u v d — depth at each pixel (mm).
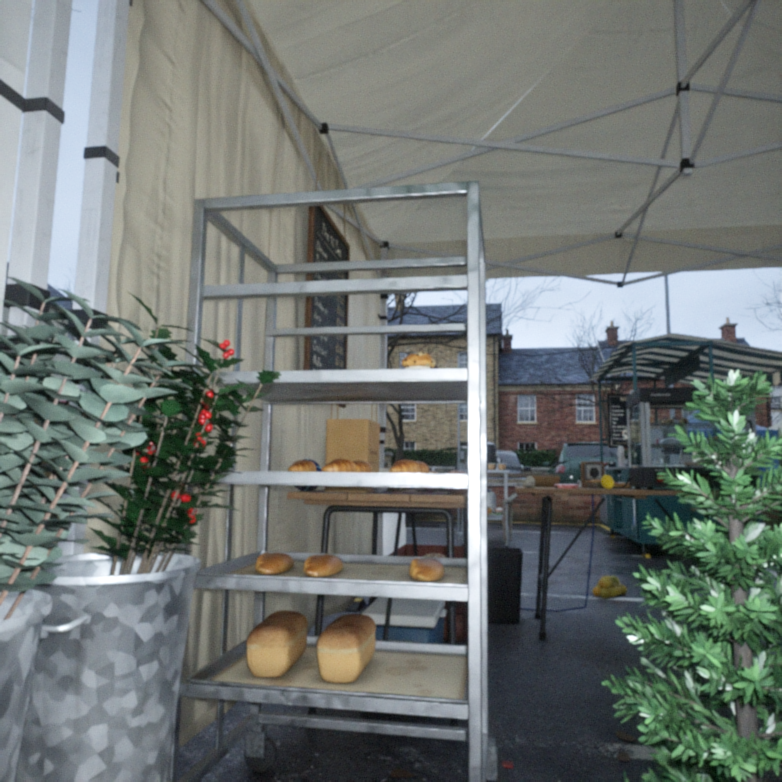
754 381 460
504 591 3517
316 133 2754
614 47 2990
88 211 1202
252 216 2059
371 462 2155
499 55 2763
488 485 10648
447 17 2423
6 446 438
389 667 1533
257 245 2108
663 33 2909
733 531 452
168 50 1553
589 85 3148
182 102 1624
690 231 3928
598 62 3055
